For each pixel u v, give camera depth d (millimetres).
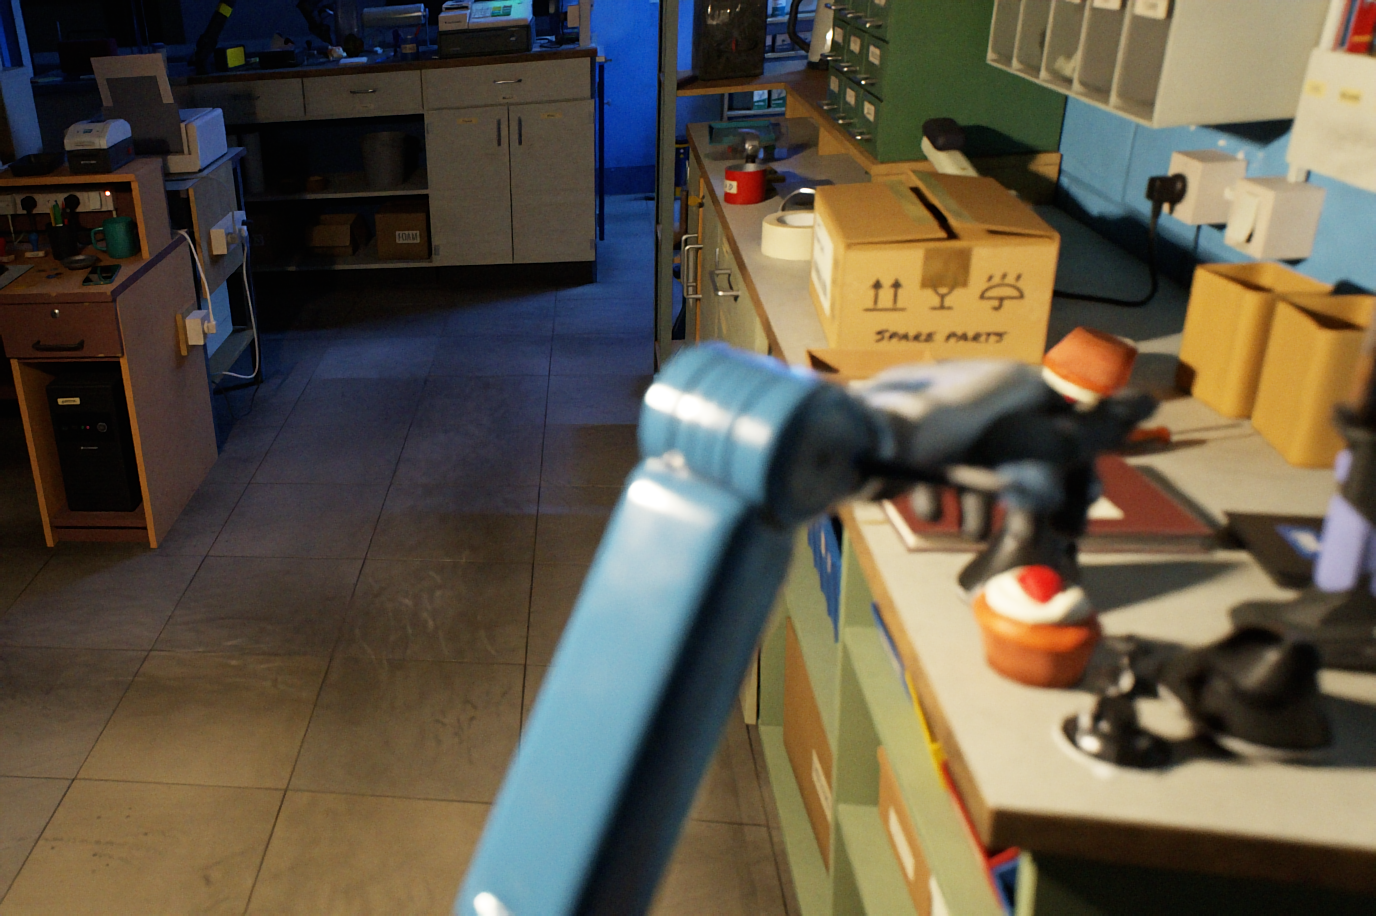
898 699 1219
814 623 1659
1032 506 529
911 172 1600
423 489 3181
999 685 871
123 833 2064
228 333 3884
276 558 2901
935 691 872
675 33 3051
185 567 2899
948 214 1394
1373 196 1257
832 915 1484
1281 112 1349
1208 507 1080
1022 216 1413
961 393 667
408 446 3450
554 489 3115
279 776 2159
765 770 2076
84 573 2918
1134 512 1040
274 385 4012
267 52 4774
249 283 3915
